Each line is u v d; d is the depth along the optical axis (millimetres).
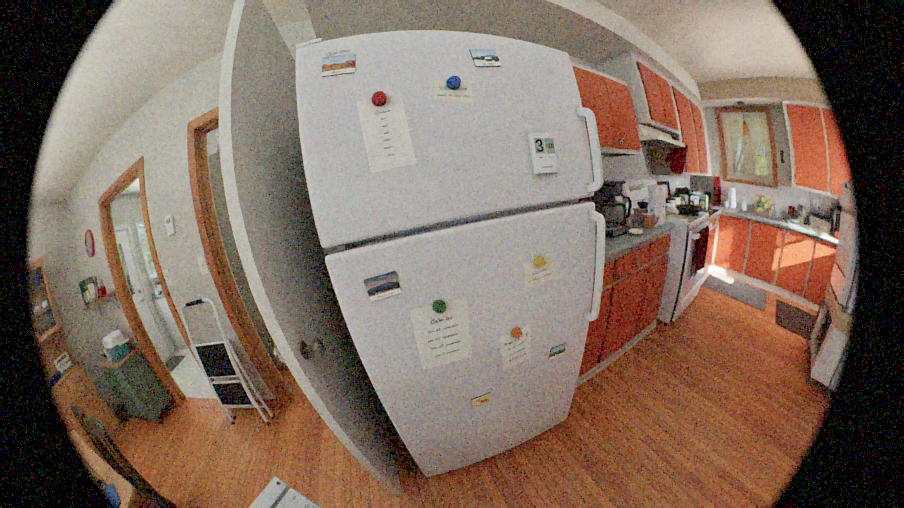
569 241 610
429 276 520
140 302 1328
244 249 372
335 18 685
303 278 648
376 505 657
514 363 662
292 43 803
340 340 859
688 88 1172
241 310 1129
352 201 440
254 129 407
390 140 430
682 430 561
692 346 1031
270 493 195
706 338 1007
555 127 520
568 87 502
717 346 874
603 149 1161
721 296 1291
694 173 1509
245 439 911
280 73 535
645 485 424
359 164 426
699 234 1044
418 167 459
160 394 806
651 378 998
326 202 425
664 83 1100
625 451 655
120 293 641
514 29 987
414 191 469
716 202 1731
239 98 317
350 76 372
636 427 751
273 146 528
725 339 868
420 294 524
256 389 1203
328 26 729
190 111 688
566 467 716
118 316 632
